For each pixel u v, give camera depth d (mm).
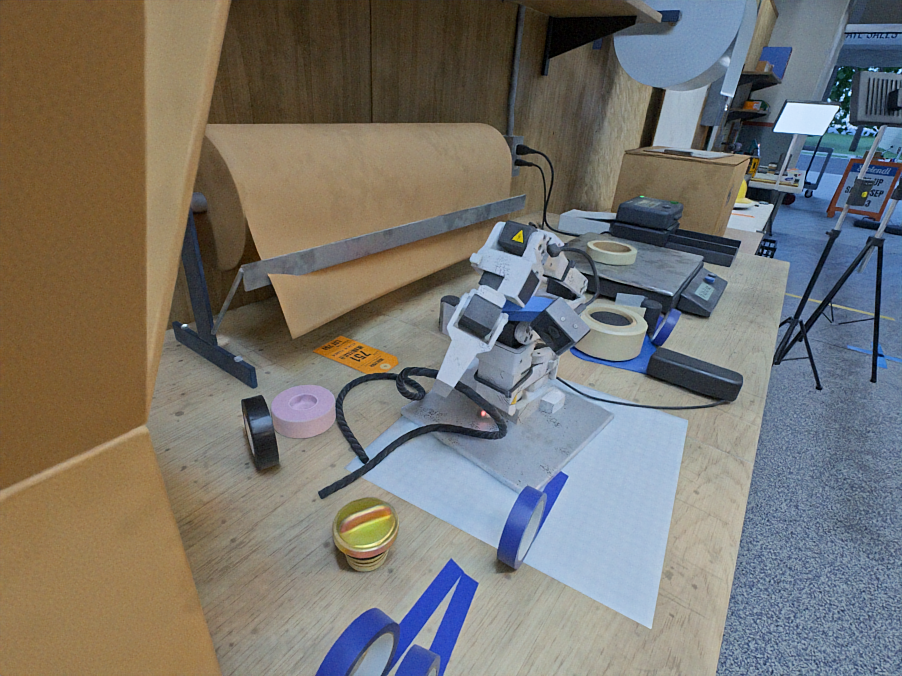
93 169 74
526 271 402
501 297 400
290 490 438
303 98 760
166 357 628
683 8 1412
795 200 7994
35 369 92
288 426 494
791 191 3877
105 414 116
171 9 133
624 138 2145
